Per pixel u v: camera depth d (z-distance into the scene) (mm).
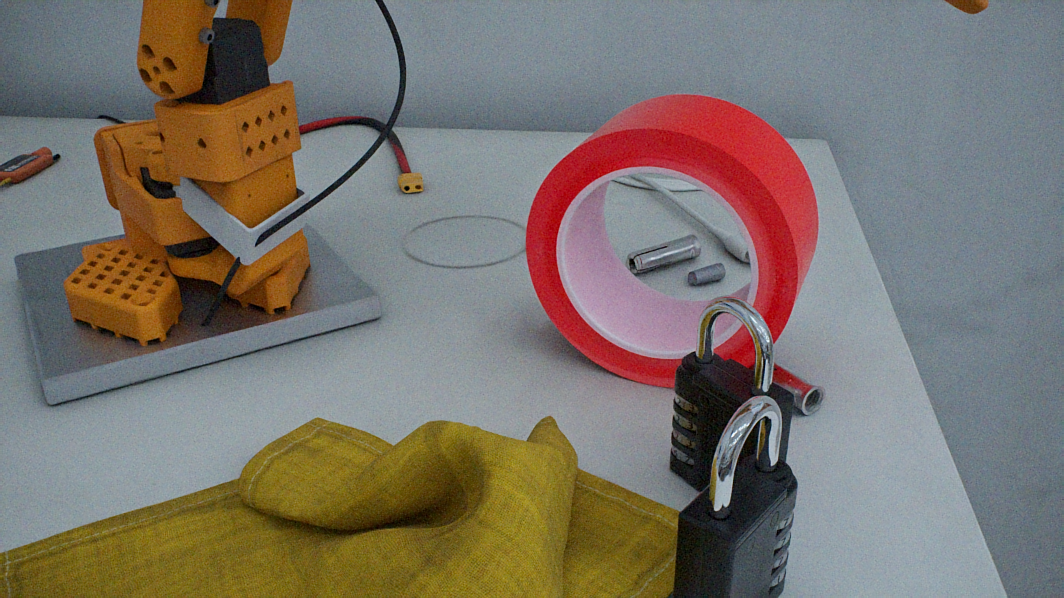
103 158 460
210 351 418
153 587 296
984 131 693
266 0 379
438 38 721
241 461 359
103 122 760
